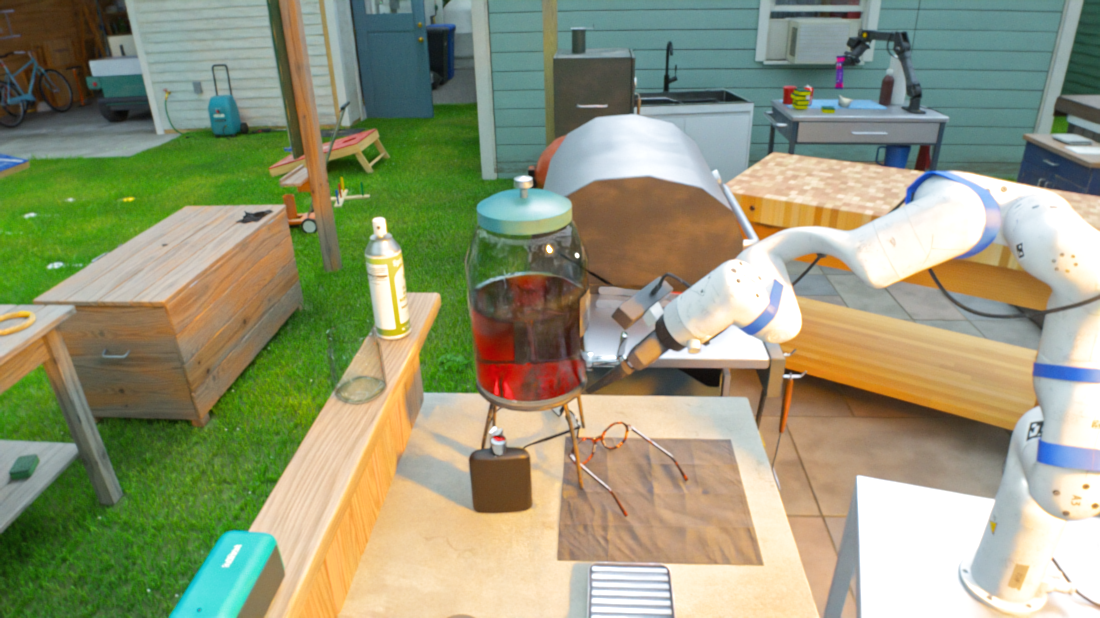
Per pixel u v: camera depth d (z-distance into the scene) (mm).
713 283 925
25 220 5541
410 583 968
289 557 714
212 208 3636
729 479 1147
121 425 2863
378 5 9255
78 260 4596
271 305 3495
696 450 1218
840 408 2896
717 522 1058
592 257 1790
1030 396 2554
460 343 3471
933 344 2927
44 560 2204
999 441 2656
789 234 958
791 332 950
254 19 7834
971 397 2563
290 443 2767
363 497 1023
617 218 1738
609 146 1998
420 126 8213
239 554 636
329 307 3902
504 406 1072
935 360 2809
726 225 1727
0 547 2228
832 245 908
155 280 2785
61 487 2520
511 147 6014
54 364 2190
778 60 5569
